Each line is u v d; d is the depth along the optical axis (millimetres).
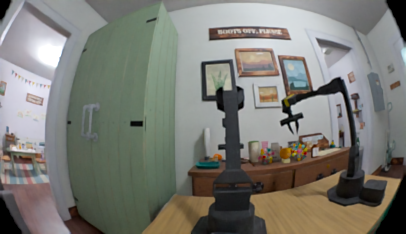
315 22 1077
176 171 1099
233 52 1200
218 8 1346
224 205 274
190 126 1149
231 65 1159
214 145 1083
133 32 866
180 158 1115
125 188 653
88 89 864
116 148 709
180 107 1197
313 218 194
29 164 1019
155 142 811
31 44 881
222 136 1085
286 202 347
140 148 678
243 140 1046
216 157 896
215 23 1304
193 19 1372
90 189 704
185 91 1216
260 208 357
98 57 911
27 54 1000
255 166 690
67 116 950
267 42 1155
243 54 1169
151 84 801
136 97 740
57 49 1503
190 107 1180
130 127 713
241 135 1057
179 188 1065
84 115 759
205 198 496
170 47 1131
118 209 634
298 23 1123
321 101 946
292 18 1149
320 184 374
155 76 855
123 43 864
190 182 1059
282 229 211
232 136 352
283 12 1185
